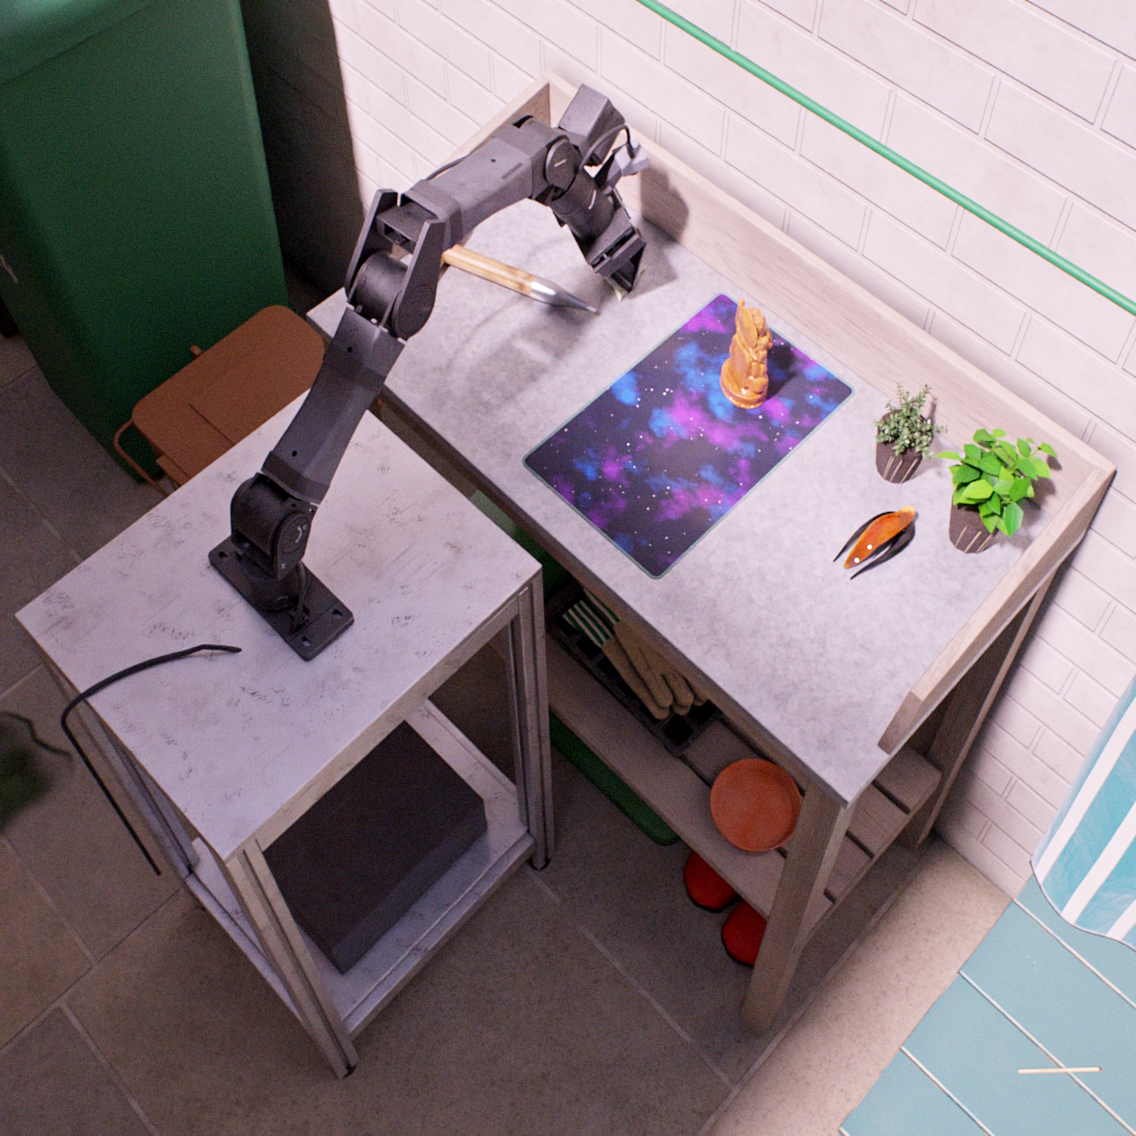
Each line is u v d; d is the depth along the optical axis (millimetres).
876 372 1651
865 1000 2107
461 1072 2046
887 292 1600
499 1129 2002
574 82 1824
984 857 2182
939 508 1570
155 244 2259
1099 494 1480
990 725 1954
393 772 2036
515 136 1485
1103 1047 1545
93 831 2253
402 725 2078
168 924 2168
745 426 1634
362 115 2329
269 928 1535
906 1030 2082
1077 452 1476
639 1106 2021
